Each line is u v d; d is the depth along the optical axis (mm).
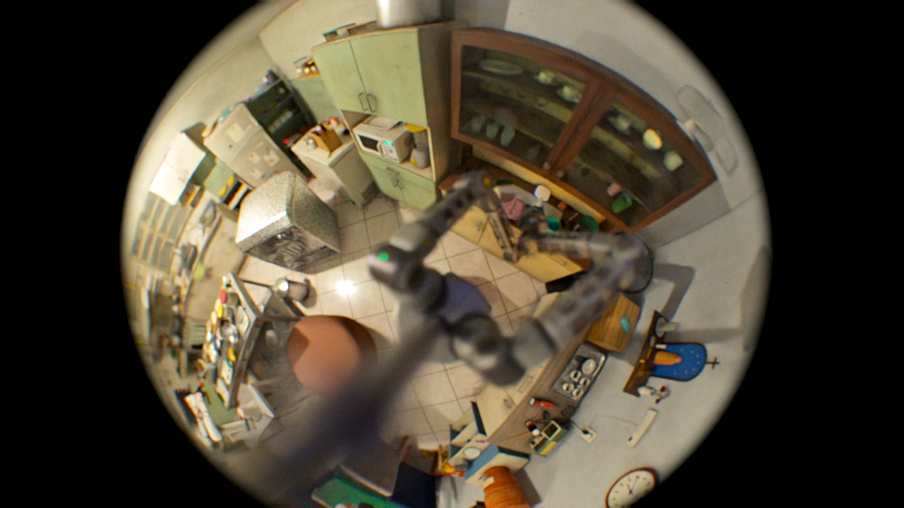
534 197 1326
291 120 1806
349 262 2093
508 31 430
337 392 55
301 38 649
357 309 1934
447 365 1755
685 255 649
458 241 2146
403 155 1422
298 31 550
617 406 584
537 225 880
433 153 1137
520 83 567
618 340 826
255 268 2083
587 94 407
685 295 555
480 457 875
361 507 465
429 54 522
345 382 62
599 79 326
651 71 225
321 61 615
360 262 2091
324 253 1976
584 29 258
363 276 2043
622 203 760
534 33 407
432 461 1342
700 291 445
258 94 1105
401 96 760
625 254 388
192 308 1179
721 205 321
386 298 1970
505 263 2063
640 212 744
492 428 923
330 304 1948
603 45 280
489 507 346
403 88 703
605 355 965
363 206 2309
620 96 327
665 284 764
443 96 816
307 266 2085
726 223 306
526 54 390
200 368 710
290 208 1293
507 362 405
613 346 818
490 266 2056
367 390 63
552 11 246
